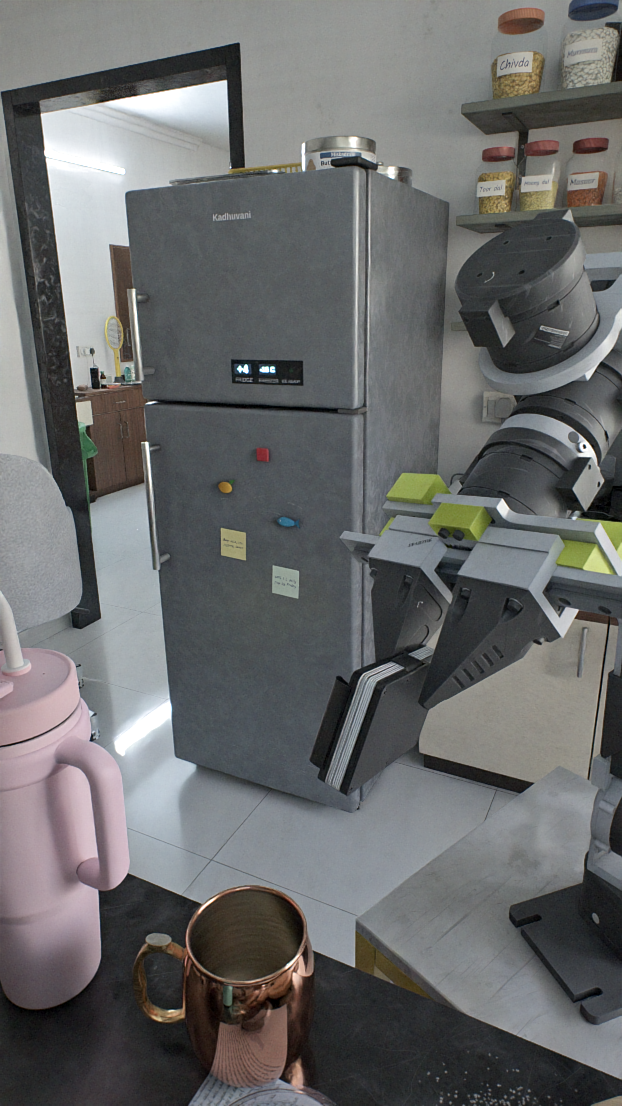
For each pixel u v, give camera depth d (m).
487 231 1.910
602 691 1.803
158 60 2.232
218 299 1.631
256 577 1.817
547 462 0.367
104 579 3.785
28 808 0.476
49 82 2.432
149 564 3.999
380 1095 0.481
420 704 0.346
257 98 2.135
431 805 2.024
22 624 2.029
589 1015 0.614
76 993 0.551
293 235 1.506
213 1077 0.493
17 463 1.843
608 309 0.363
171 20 2.183
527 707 1.910
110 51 2.305
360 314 1.508
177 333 1.708
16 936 0.510
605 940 0.678
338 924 1.638
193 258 1.629
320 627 1.773
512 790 2.075
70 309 5.321
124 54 2.286
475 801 2.038
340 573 1.700
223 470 1.765
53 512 1.990
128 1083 0.492
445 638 0.345
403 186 1.630
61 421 2.924
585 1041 0.600
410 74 1.928
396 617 0.374
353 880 1.763
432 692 0.341
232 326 1.635
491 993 0.643
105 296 5.624
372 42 1.948
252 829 1.942
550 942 0.682
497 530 0.352
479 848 0.815
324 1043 0.516
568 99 1.576
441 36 1.869
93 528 4.687
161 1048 0.515
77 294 5.363
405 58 1.923
